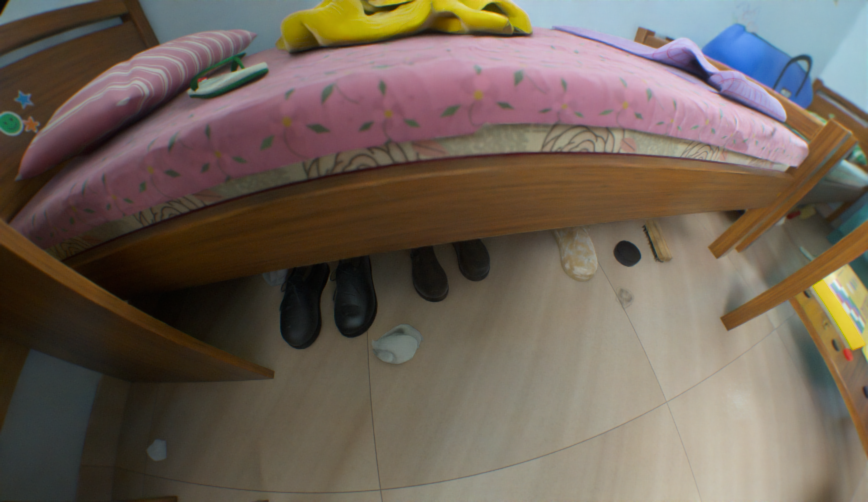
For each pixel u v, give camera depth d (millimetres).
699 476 305
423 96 183
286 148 186
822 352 247
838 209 772
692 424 366
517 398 425
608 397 417
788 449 283
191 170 168
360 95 173
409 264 594
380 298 541
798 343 433
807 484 220
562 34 468
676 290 555
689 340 473
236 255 251
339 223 253
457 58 193
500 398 425
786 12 437
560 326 506
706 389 403
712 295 544
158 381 372
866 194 583
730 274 587
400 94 179
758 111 309
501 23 281
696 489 292
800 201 414
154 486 254
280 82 193
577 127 235
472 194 259
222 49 331
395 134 203
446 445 378
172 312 491
